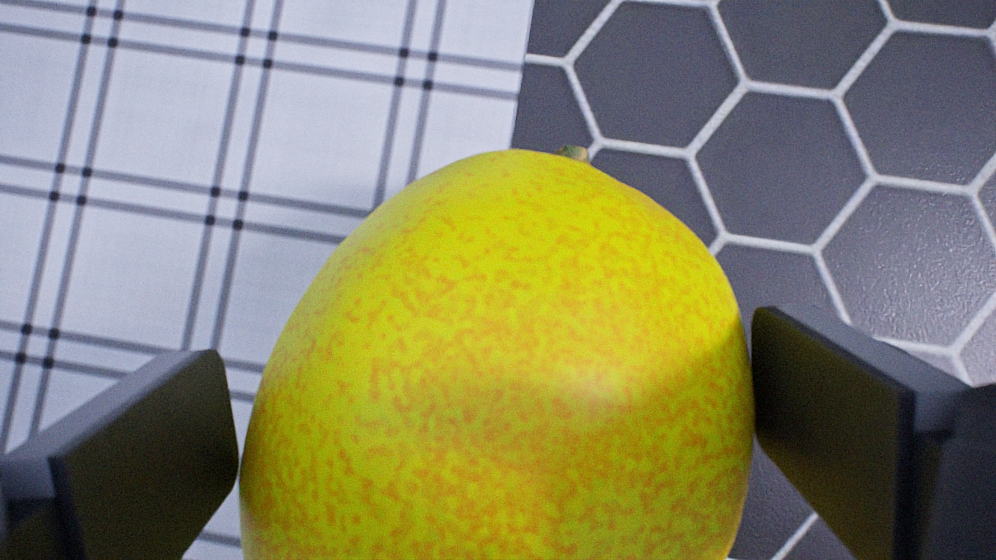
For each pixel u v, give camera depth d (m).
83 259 0.157
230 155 0.156
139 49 0.159
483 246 0.084
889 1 0.146
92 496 0.068
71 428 0.071
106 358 0.154
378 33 0.155
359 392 0.080
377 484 0.077
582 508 0.075
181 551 0.085
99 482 0.070
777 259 0.144
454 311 0.079
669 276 0.087
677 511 0.081
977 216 0.141
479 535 0.074
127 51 0.160
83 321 0.156
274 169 0.155
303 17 0.157
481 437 0.075
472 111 0.152
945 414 0.065
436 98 0.153
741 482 0.089
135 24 0.160
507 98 0.152
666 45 0.149
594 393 0.076
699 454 0.082
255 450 0.092
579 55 0.150
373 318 0.082
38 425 0.154
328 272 0.095
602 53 0.150
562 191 0.090
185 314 0.154
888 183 0.143
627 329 0.080
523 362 0.076
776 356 0.093
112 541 0.071
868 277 0.142
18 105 0.161
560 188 0.091
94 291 0.156
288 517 0.082
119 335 0.155
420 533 0.075
